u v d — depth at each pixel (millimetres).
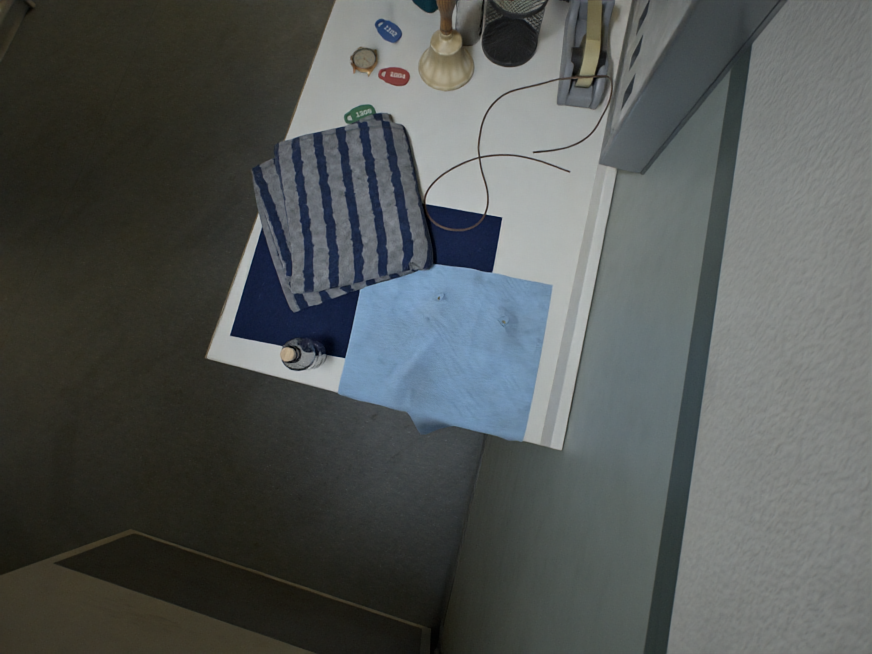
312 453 1479
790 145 254
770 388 222
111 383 1536
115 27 1822
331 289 639
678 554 262
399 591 1394
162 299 1592
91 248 1634
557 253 659
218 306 1583
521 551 629
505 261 658
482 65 723
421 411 616
